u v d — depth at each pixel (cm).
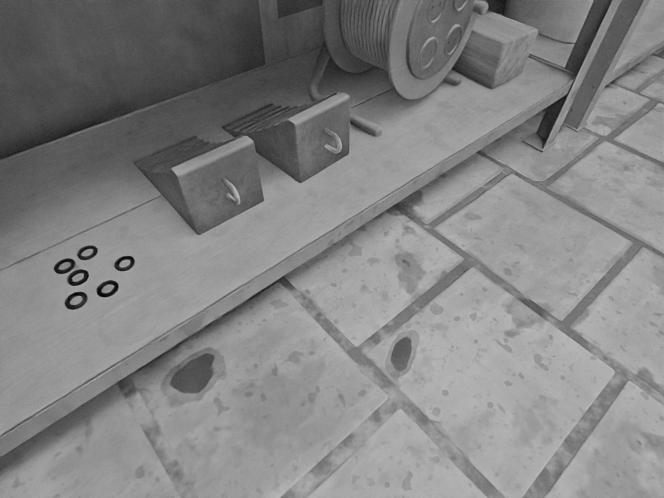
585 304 68.5
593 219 81.5
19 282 49.7
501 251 75.4
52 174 62.7
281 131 58.0
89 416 55.4
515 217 81.2
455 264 73.3
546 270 72.7
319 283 70.2
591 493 50.4
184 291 49.2
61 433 53.9
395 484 50.8
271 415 55.8
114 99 78.2
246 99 77.5
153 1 73.1
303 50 100.4
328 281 70.5
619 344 63.6
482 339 63.8
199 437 53.8
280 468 51.6
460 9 64.6
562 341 63.8
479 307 67.6
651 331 65.2
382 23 61.3
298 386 58.4
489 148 95.9
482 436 54.5
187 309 47.6
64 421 54.9
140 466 51.6
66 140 68.3
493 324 65.6
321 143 60.4
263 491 50.0
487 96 79.6
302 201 59.7
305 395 57.6
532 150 95.6
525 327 65.3
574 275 72.1
